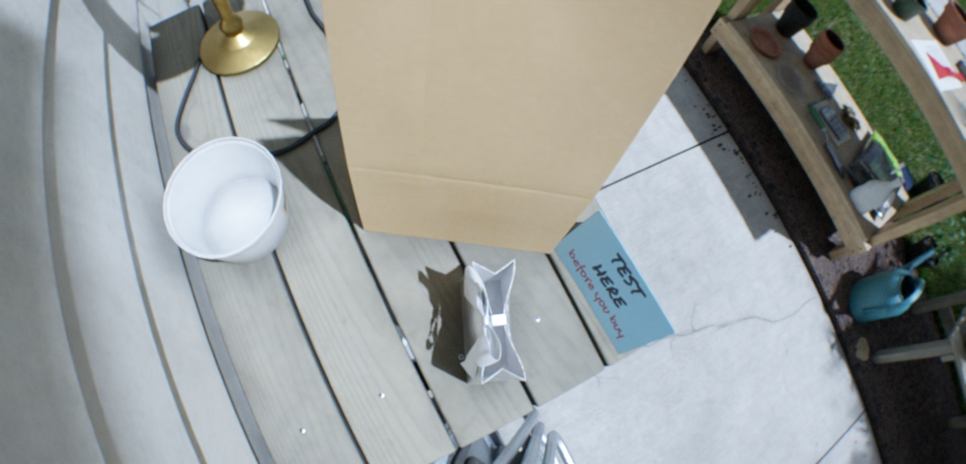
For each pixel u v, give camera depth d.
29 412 0.157
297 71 0.561
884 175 1.328
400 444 0.455
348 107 0.314
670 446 1.317
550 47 0.257
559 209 0.425
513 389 0.485
